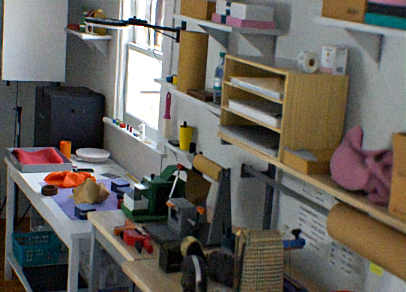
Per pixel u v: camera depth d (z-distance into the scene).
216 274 2.934
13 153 4.934
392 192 2.236
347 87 2.851
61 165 4.733
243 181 3.625
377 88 2.749
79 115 5.181
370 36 2.698
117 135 5.135
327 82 2.795
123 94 5.124
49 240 5.160
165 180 3.635
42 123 5.258
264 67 2.829
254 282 2.702
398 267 2.323
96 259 3.630
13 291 4.935
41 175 4.617
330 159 2.654
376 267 2.768
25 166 4.611
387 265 2.375
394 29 2.284
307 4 3.131
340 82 2.828
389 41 2.687
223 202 3.315
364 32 2.679
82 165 4.954
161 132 4.435
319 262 3.085
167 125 4.251
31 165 4.630
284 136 2.739
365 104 2.810
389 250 2.361
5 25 5.233
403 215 2.196
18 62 5.332
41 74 5.436
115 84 5.106
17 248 4.905
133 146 4.878
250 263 2.687
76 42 5.908
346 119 2.913
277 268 2.735
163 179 3.654
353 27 2.456
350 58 2.885
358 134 2.559
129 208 3.601
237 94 3.162
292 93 2.720
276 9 3.342
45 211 4.171
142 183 3.652
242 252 2.694
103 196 4.190
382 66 2.723
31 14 5.312
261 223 3.484
